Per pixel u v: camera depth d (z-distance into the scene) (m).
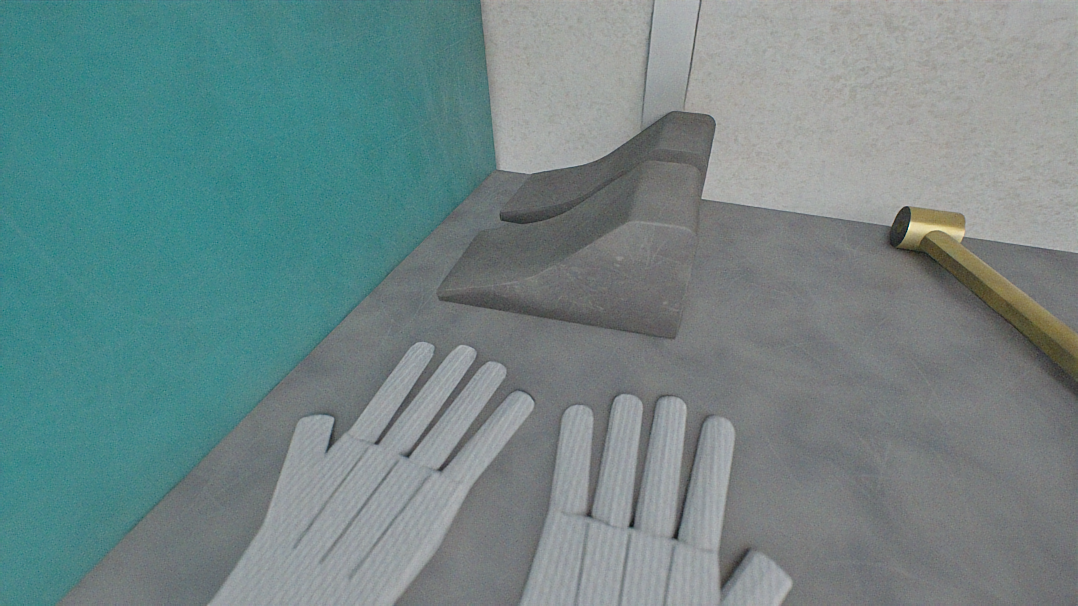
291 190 0.309
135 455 0.247
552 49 0.527
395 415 0.306
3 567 0.204
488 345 0.355
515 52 0.541
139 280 0.233
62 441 0.215
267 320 0.311
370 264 0.401
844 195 0.526
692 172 0.358
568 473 0.264
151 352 0.245
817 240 0.468
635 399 0.306
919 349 0.353
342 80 0.332
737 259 0.442
